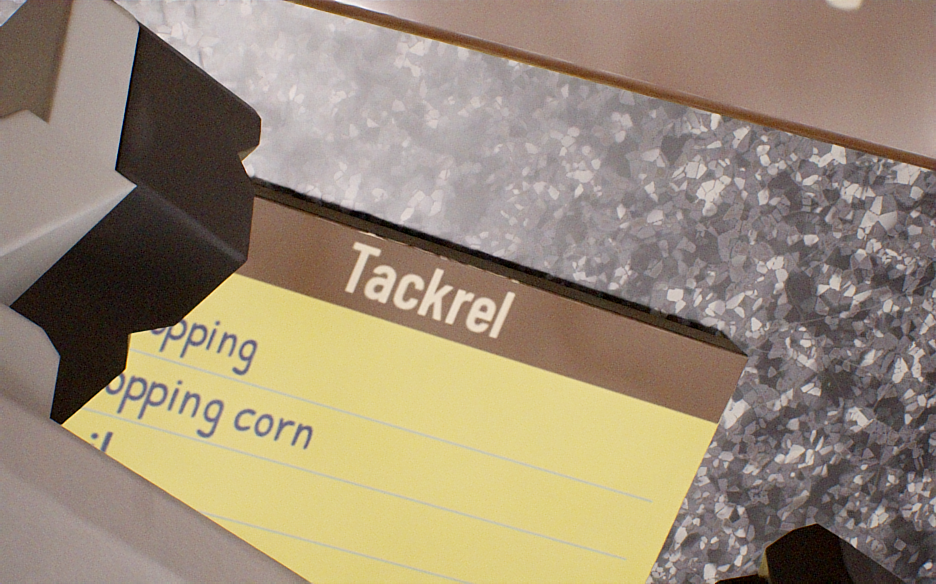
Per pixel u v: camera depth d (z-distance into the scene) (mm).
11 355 116
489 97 411
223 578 105
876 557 470
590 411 429
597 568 440
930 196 446
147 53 144
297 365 408
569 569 439
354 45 401
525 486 430
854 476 462
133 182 135
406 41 403
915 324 455
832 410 455
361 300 407
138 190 136
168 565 102
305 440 413
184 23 390
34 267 134
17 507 98
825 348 450
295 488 415
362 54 402
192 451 407
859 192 441
